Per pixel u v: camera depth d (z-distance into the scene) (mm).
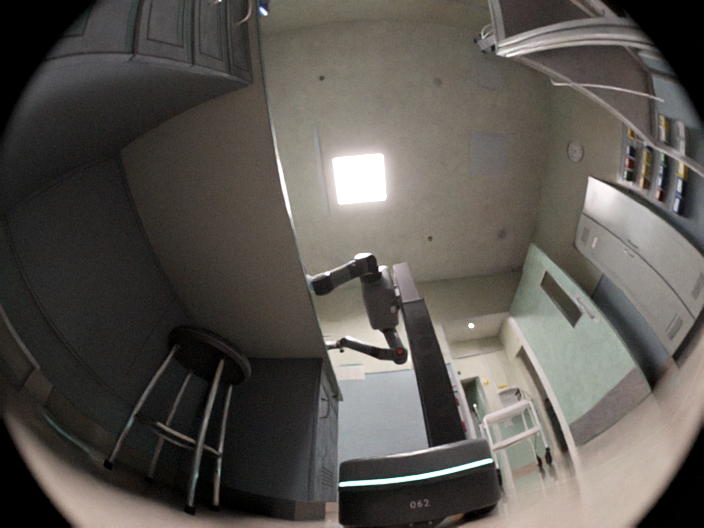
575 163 1833
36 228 204
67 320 338
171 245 820
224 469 702
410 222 3051
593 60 227
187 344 615
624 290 1132
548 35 160
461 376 3902
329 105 2184
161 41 138
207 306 1023
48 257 269
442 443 565
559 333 1764
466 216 2985
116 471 212
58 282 313
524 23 246
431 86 2019
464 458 436
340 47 1755
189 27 176
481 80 1867
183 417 816
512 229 3078
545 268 1997
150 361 718
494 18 266
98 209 489
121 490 124
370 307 1216
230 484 643
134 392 577
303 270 920
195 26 189
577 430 1190
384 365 2470
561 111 1712
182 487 568
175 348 587
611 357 1016
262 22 1238
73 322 364
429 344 892
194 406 924
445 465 436
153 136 549
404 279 1286
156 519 104
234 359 648
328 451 1027
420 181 2723
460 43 1622
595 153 1440
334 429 1278
